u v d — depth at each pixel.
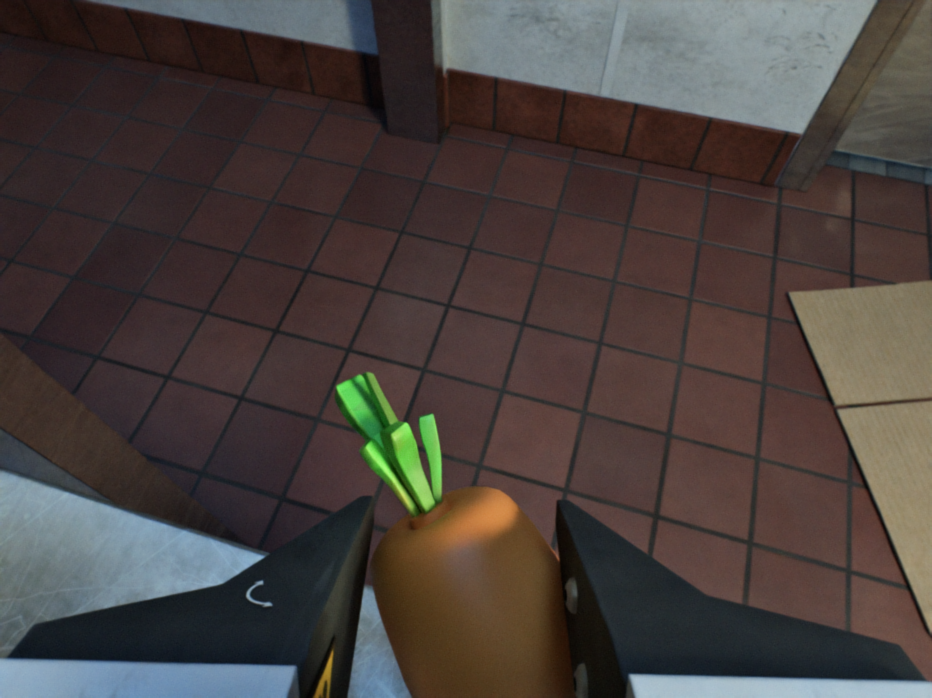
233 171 1.565
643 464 1.186
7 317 1.365
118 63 1.771
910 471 1.164
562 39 1.370
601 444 1.207
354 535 0.119
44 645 0.084
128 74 1.748
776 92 1.329
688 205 1.492
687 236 1.447
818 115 1.339
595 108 1.477
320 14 1.493
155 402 1.263
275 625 0.088
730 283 1.383
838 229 1.451
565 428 1.223
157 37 1.687
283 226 1.477
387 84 1.490
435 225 1.473
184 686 0.076
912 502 1.136
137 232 1.475
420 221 1.480
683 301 1.362
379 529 1.136
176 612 0.091
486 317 1.349
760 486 1.163
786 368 1.280
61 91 1.717
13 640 0.201
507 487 1.169
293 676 0.077
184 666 0.078
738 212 1.479
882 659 0.084
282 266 1.423
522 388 1.266
